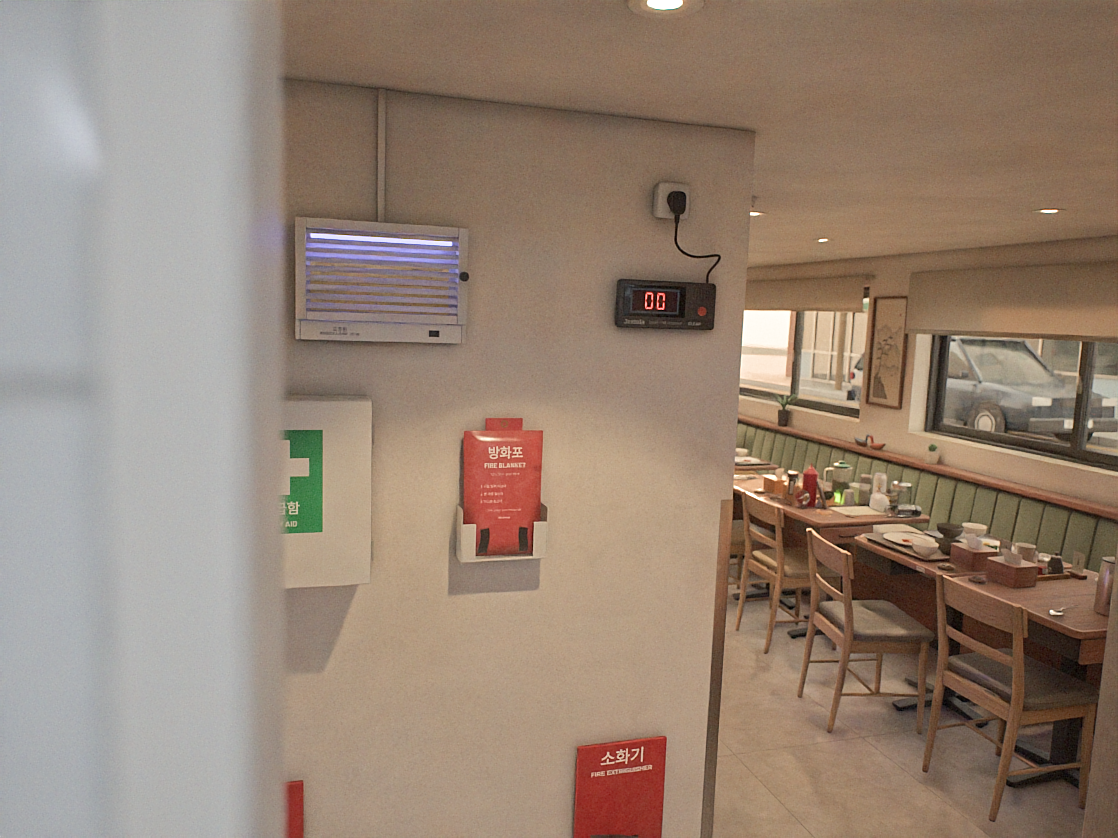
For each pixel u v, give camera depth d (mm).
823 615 3848
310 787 1976
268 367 198
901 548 3742
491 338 1963
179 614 123
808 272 6367
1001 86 1633
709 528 2199
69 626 123
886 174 2611
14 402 117
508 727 2105
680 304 2053
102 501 122
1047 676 3096
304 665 1934
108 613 122
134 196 115
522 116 1918
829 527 4420
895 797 3079
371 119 1823
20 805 124
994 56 1457
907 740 3509
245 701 128
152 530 121
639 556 2150
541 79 1702
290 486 1741
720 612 2241
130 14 112
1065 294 4145
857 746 3443
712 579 2222
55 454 120
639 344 2074
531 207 1951
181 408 120
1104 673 1184
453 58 1583
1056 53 1429
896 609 3772
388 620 1978
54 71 113
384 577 1962
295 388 1849
